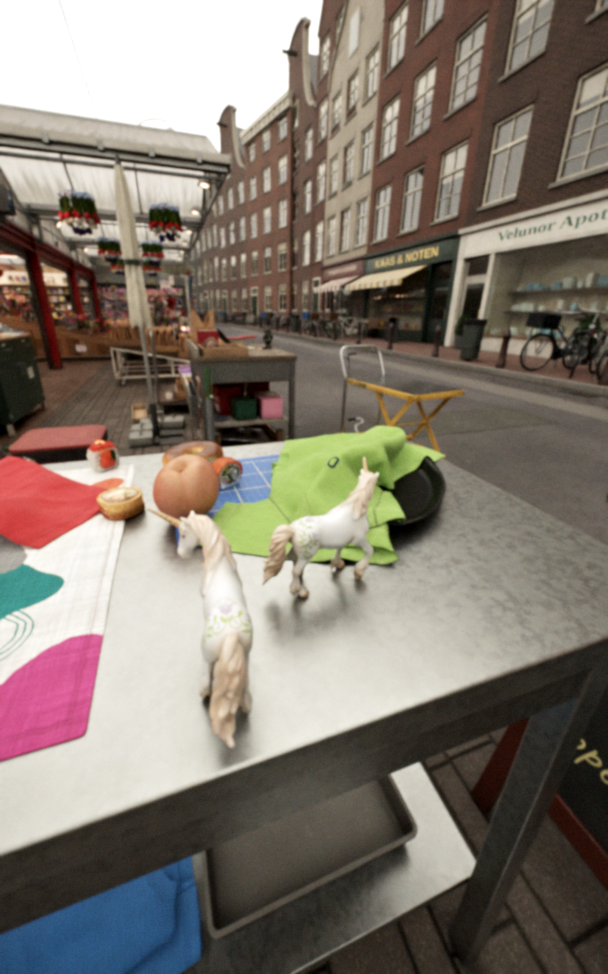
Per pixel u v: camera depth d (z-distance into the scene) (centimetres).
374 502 46.7
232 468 53.8
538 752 46.4
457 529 45.1
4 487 51.4
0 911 24.9
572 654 29.3
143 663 27.4
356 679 26.4
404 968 66.8
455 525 46.0
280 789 30.2
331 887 62.3
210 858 64.3
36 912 26.1
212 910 57.0
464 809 88.4
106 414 422.2
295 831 68.6
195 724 23.4
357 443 55.8
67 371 715.9
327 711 24.2
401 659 28.0
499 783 84.5
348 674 26.8
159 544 41.4
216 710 20.7
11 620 30.8
